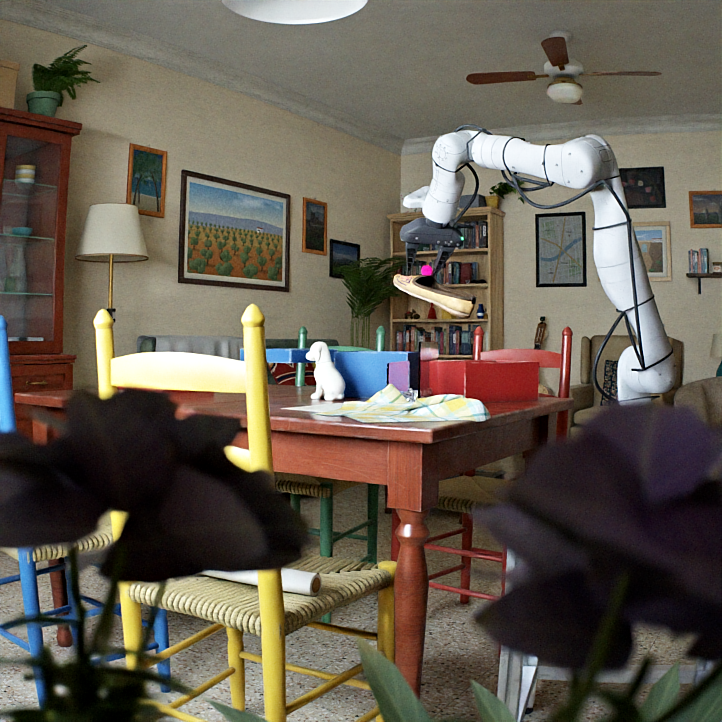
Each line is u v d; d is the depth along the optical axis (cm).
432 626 236.5
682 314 561.5
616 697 11.8
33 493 16.4
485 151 146.2
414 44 443.8
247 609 124.6
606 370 567.3
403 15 398.6
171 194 458.9
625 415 14.6
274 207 542.2
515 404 183.7
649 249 573.2
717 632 10.8
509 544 16.1
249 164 519.3
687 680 158.1
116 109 416.7
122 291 429.8
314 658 210.3
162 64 443.0
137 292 439.5
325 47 451.3
